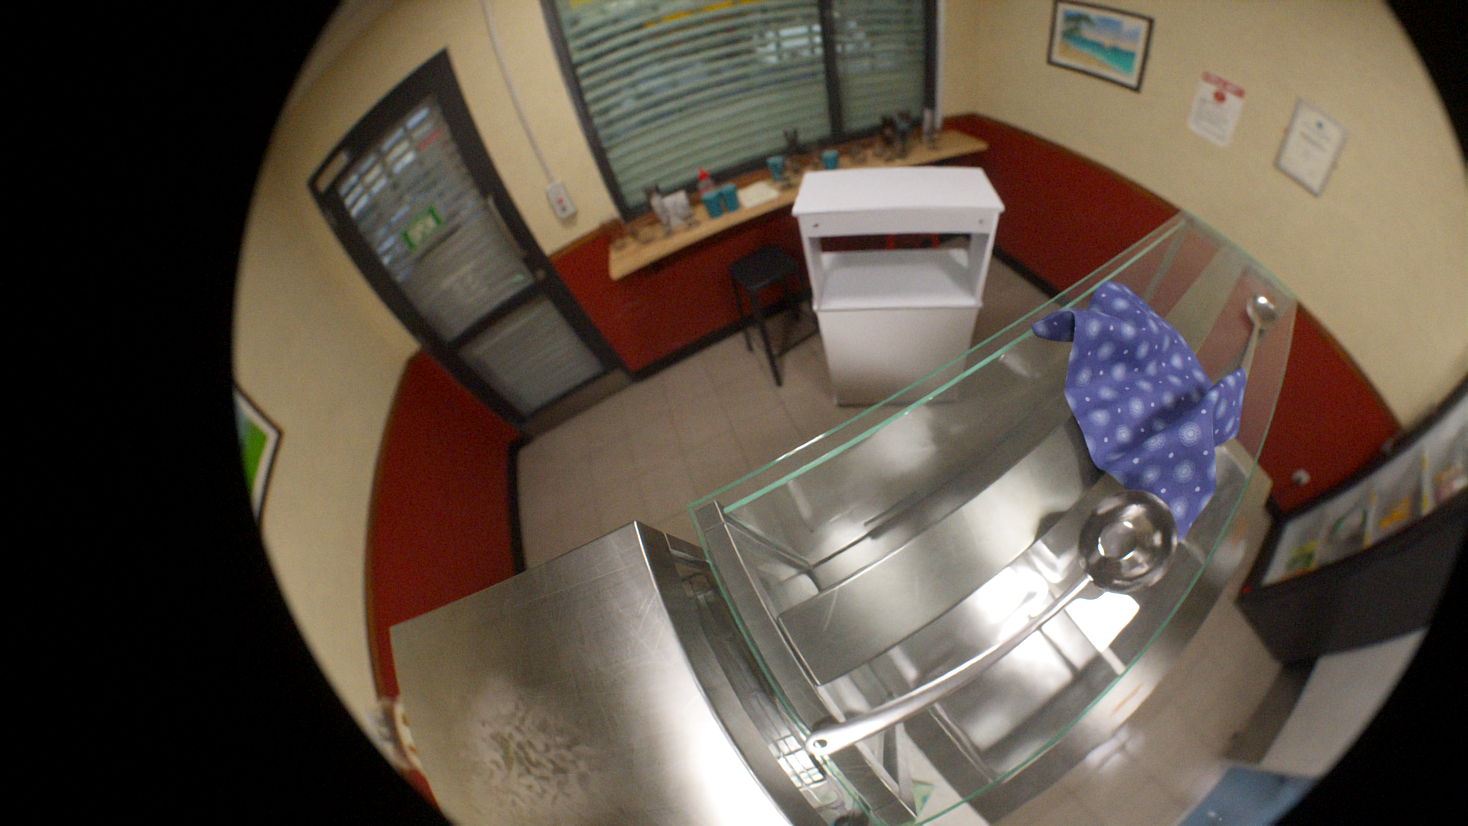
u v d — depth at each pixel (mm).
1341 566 400
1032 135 1778
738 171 1635
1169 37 818
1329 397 765
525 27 607
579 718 133
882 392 1760
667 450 1760
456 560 808
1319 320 759
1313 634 436
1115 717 353
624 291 1639
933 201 1008
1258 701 508
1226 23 562
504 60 639
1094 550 242
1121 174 1435
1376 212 366
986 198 1016
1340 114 349
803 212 1013
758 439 1792
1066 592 209
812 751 158
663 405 1945
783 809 110
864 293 1365
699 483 1642
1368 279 484
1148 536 224
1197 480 237
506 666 143
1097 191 1620
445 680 101
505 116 787
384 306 741
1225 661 757
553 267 1320
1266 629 707
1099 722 356
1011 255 2463
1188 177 1130
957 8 1436
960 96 1898
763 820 101
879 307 1316
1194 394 323
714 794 112
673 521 1512
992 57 1668
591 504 1544
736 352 2170
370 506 450
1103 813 444
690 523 1509
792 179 1640
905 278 1408
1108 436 304
